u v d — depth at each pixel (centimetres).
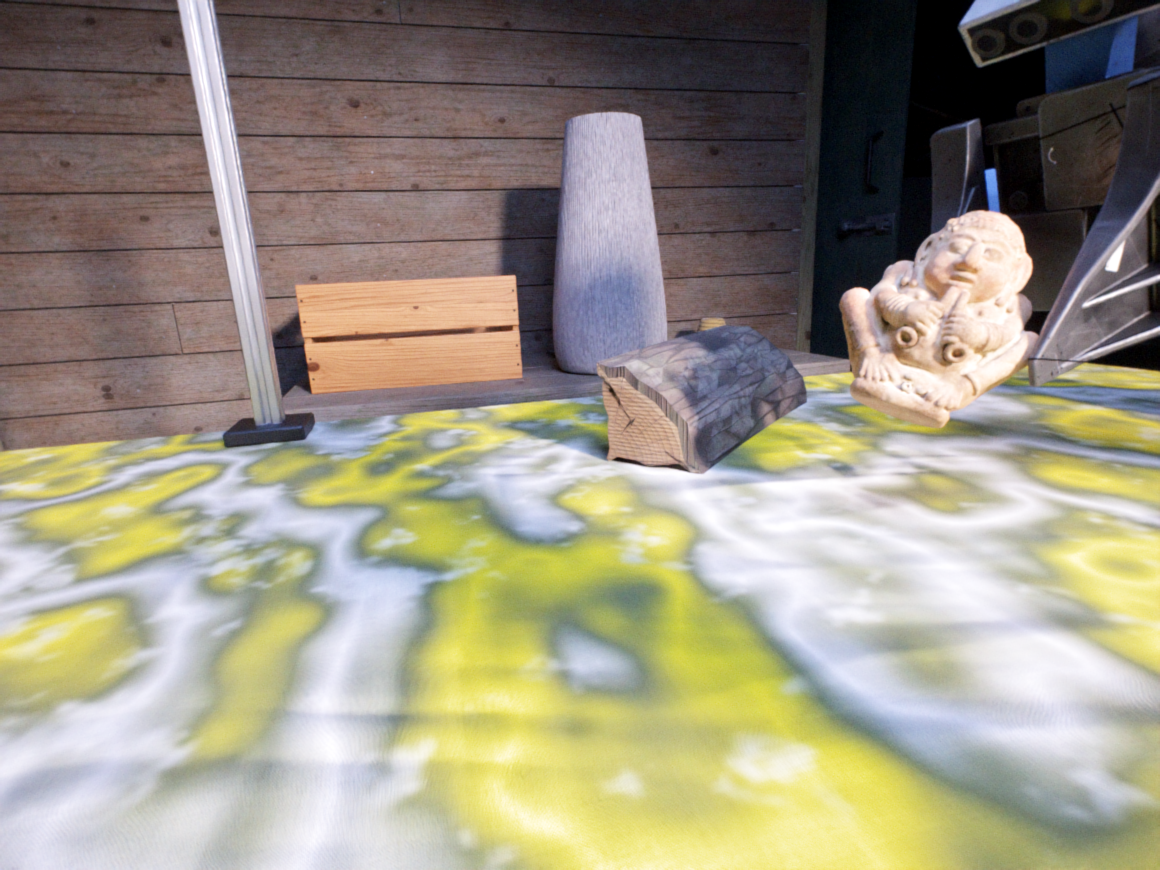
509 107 154.9
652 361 42.5
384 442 49.7
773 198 178.5
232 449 49.7
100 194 137.8
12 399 142.3
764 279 183.5
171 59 135.4
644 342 124.2
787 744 16.5
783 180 178.0
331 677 20.2
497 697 18.8
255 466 44.6
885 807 14.5
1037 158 31.6
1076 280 26.0
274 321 152.4
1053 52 28.9
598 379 121.7
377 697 19.1
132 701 19.5
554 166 161.0
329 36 141.8
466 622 23.0
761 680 19.1
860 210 198.7
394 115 148.8
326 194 149.0
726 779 15.4
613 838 14.0
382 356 120.8
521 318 167.7
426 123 151.0
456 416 57.9
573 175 120.2
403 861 13.7
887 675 19.0
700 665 19.9
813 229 183.6
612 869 13.3
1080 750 15.9
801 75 172.2
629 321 122.0
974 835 13.7
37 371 142.3
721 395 44.0
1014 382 61.6
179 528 33.6
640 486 36.7
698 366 45.5
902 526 29.6
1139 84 24.7
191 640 22.7
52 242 137.6
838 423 49.1
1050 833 13.7
